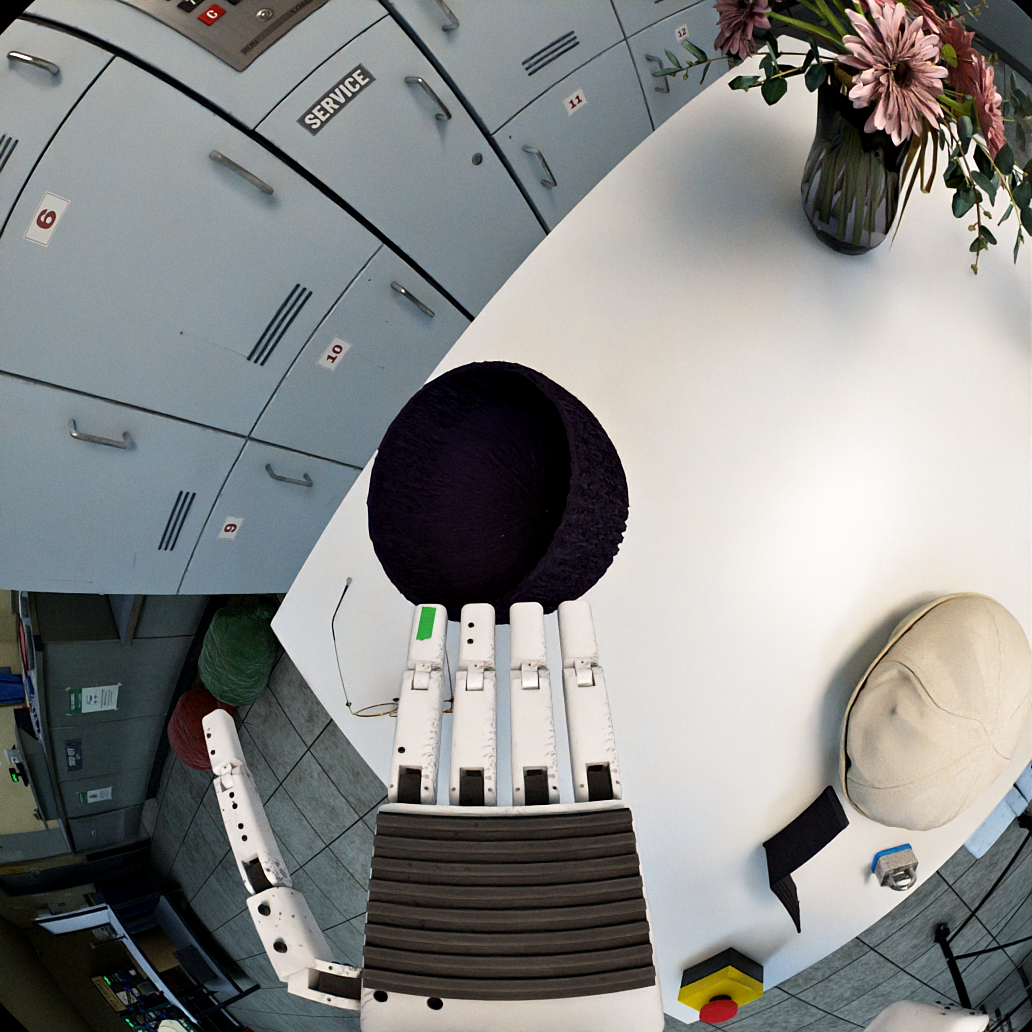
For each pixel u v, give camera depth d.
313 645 0.507
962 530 0.264
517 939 0.077
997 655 0.169
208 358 0.529
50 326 0.286
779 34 0.922
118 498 0.528
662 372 0.383
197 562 0.759
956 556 0.265
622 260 0.406
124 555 0.594
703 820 0.328
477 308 0.879
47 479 0.391
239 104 0.286
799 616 0.322
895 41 0.050
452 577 0.385
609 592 0.384
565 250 0.430
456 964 0.070
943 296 0.272
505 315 0.448
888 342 0.301
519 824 0.107
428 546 0.394
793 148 0.336
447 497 0.422
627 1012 0.058
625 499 0.299
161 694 1.609
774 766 0.312
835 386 0.323
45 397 0.331
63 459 0.403
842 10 0.082
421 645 0.171
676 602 0.362
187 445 0.591
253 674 1.374
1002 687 0.158
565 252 0.430
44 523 0.415
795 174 0.336
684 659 0.355
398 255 0.675
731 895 0.302
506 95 0.510
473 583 0.384
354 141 0.440
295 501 0.880
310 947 0.074
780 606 0.329
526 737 0.140
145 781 1.857
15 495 0.345
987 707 0.161
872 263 0.306
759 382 0.350
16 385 0.278
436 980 0.066
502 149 0.602
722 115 0.370
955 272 0.262
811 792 0.294
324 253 0.553
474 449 0.417
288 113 0.342
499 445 0.415
